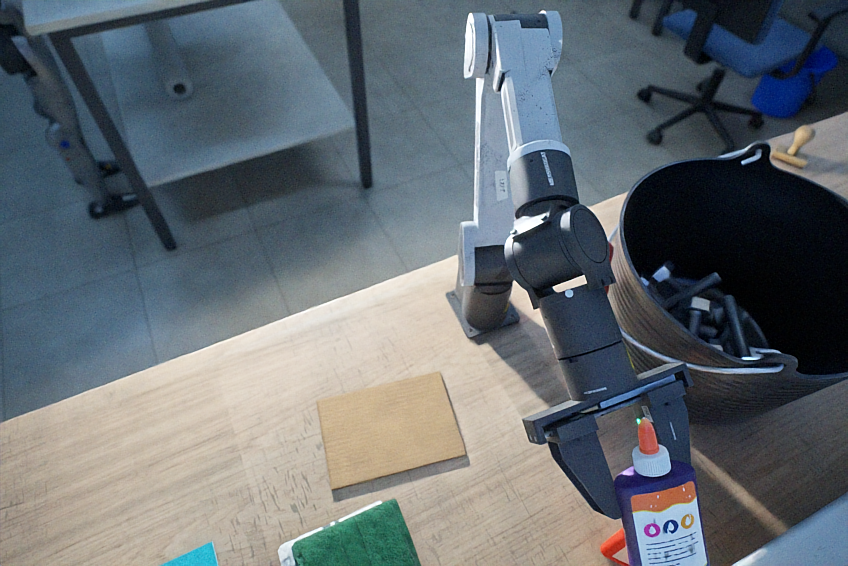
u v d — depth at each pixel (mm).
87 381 1766
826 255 739
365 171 2229
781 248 789
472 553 659
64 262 2051
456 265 920
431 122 2578
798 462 731
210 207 2230
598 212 998
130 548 656
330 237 2145
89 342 1851
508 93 530
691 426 758
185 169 1924
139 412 758
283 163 2394
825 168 1079
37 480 702
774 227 784
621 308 698
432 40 3000
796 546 548
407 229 2176
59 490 695
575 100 2697
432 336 838
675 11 3228
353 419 752
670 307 804
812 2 3024
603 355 448
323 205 2247
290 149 2449
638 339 681
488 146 672
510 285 782
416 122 2576
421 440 736
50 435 737
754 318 854
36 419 750
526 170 489
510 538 669
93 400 767
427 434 741
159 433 741
